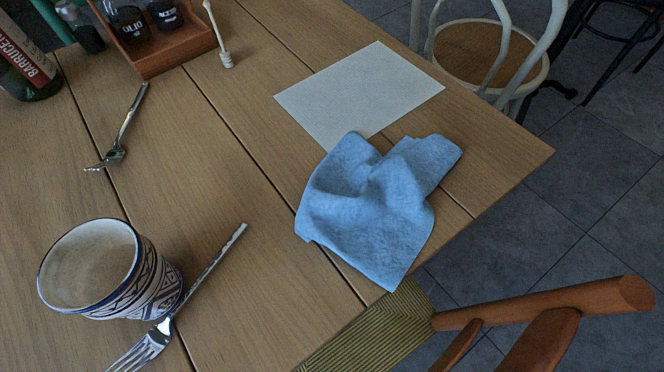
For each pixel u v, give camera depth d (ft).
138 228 1.280
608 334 3.281
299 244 1.229
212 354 1.037
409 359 3.202
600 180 4.256
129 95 1.689
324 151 1.465
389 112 1.581
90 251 0.942
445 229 1.249
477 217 1.282
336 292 1.132
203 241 1.244
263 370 1.010
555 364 0.789
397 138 1.496
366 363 1.870
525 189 4.209
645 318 3.353
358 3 6.634
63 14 1.666
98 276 0.979
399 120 1.555
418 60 1.789
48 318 1.106
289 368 1.011
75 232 0.875
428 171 1.310
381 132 1.521
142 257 0.848
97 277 0.975
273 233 1.256
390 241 1.213
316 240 1.189
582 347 3.224
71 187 1.390
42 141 1.533
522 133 1.496
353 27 1.967
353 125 1.541
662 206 4.033
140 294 0.872
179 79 1.748
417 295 2.064
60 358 1.040
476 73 3.174
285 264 1.189
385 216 1.273
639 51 5.632
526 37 3.470
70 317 1.106
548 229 3.905
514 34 3.504
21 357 1.044
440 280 3.608
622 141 4.590
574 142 4.599
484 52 3.333
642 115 4.843
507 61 3.253
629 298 0.757
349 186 1.345
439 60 3.302
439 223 1.263
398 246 1.202
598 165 4.382
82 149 1.502
